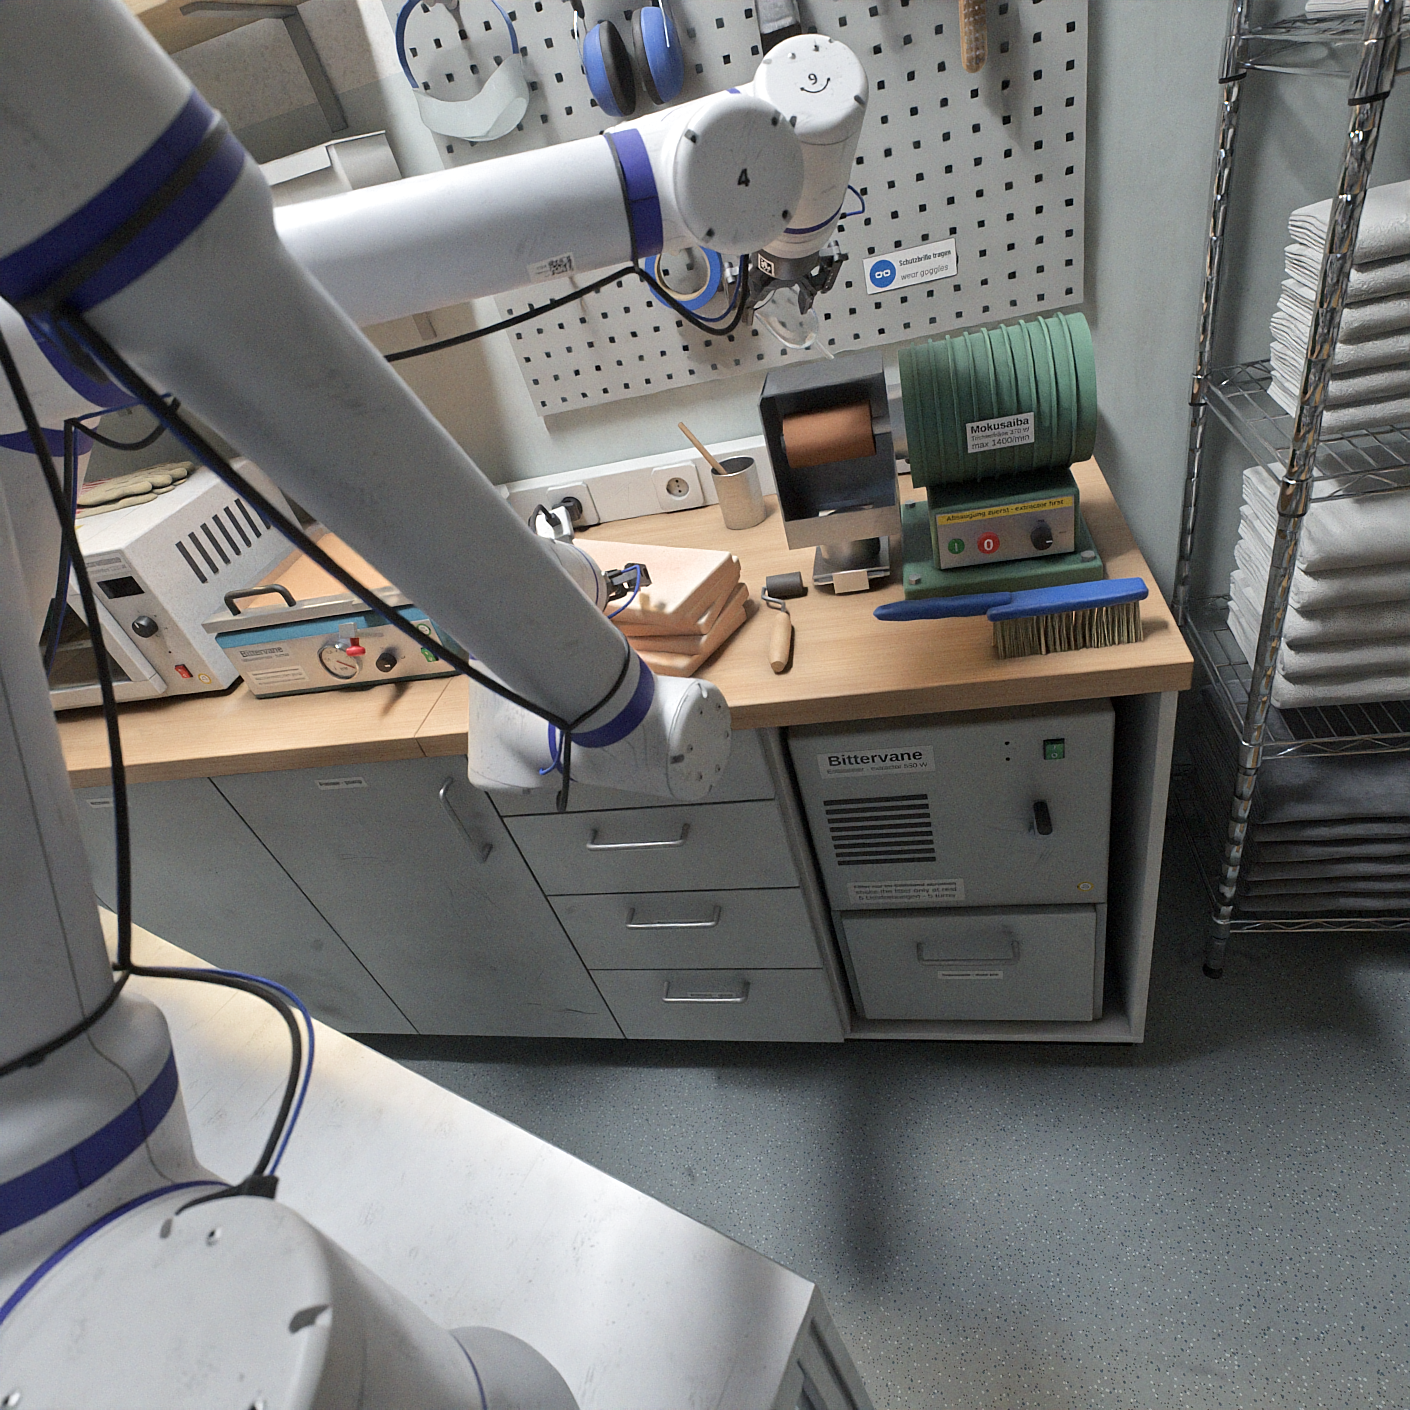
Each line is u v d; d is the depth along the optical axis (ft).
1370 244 2.841
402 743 3.663
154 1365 1.138
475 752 2.447
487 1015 5.206
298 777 4.039
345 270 1.923
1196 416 4.122
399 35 3.602
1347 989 4.656
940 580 3.367
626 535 4.734
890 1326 3.971
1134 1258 3.944
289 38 3.844
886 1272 4.145
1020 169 3.648
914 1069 4.909
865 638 3.351
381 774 3.924
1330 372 2.852
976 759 3.493
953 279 3.956
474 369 4.679
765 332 4.243
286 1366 1.094
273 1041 2.730
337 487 1.373
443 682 3.931
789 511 3.633
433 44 3.712
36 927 1.344
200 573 4.268
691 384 4.536
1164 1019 4.773
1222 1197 4.046
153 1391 1.112
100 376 1.185
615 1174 4.862
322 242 1.895
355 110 3.979
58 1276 1.298
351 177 3.601
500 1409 1.531
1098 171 3.661
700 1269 1.893
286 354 1.214
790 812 3.731
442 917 4.597
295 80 3.943
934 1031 4.659
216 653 4.317
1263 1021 4.631
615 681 1.991
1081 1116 4.481
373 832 4.216
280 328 1.197
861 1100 4.844
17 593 1.337
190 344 1.147
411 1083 2.472
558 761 2.217
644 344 4.378
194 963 3.120
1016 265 3.877
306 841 4.360
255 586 4.242
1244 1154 4.162
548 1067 5.530
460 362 4.667
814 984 4.421
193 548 4.246
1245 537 4.129
